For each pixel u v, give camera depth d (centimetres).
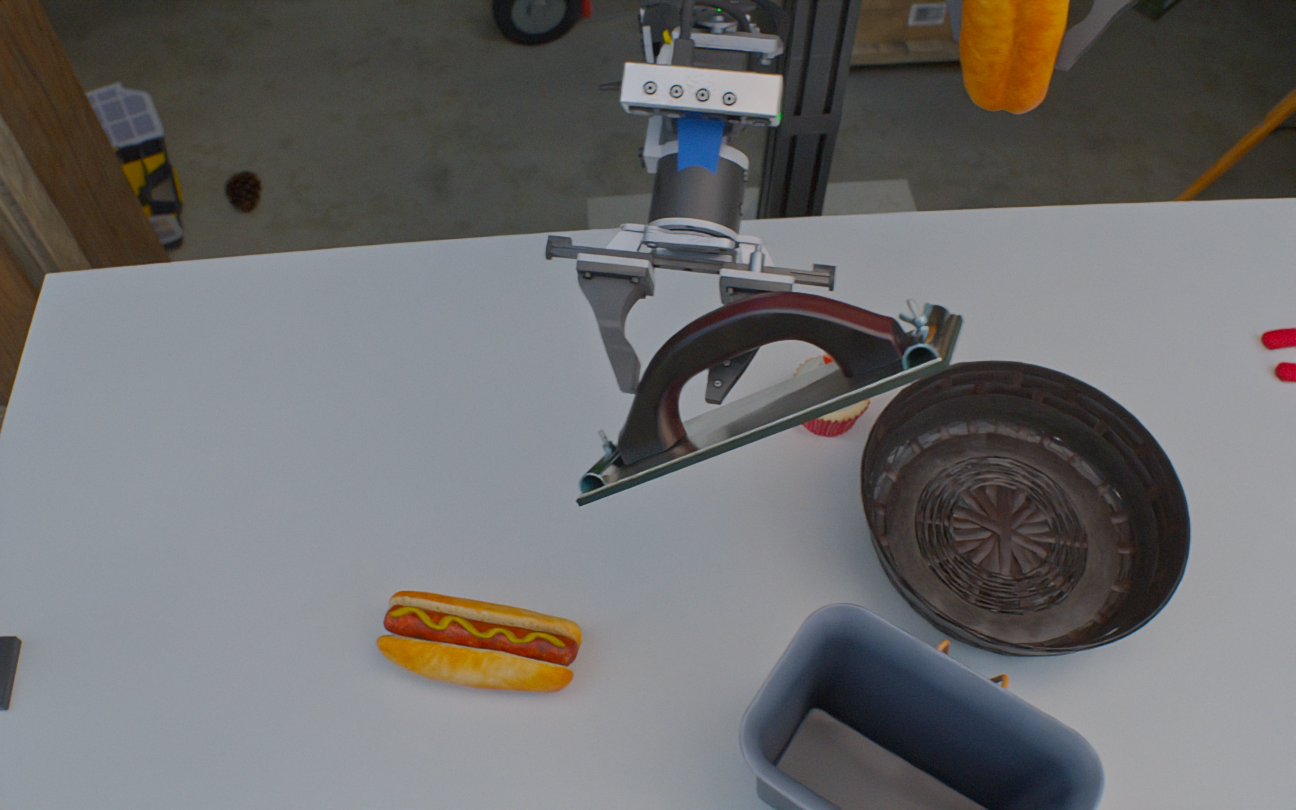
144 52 238.2
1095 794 61.5
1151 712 78.2
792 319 57.2
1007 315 99.3
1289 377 94.1
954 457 88.5
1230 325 98.7
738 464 90.6
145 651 81.3
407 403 94.1
